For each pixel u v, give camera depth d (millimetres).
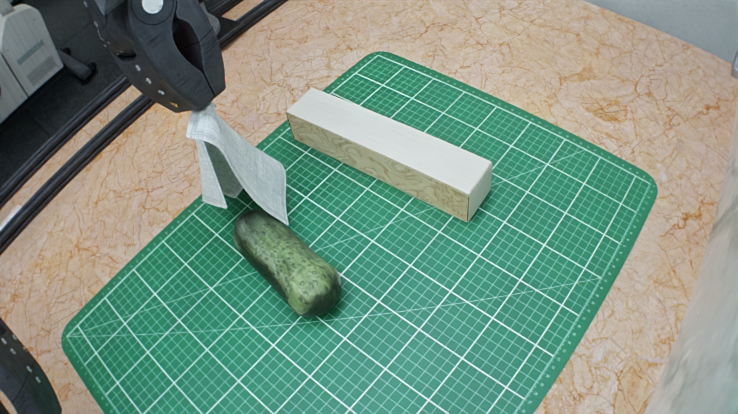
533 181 556
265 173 525
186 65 382
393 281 504
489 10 779
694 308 404
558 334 444
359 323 480
